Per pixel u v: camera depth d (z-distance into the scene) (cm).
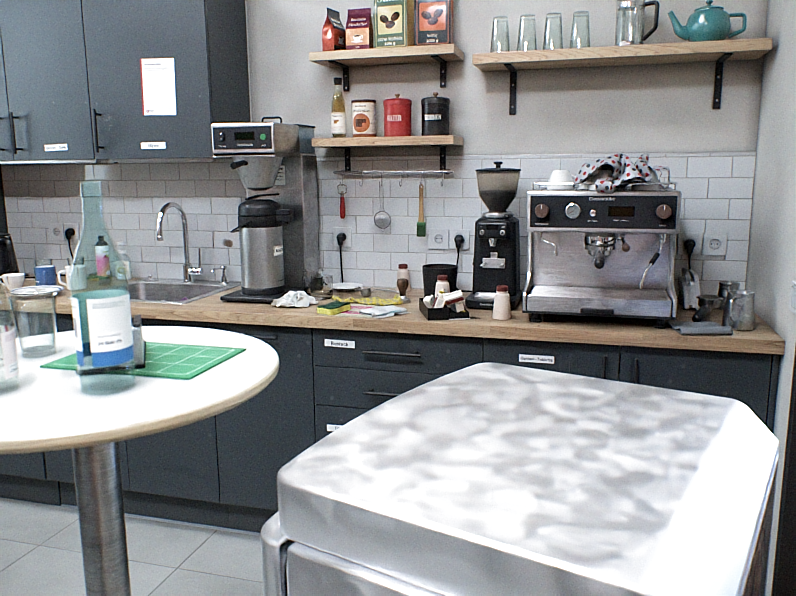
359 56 262.7
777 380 207.3
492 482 99.3
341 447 112.2
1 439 83.0
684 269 249.7
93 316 96.1
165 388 101.2
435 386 142.8
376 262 295.5
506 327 222.7
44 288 291.2
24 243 343.5
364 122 273.4
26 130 292.1
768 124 232.9
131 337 100.9
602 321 228.5
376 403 244.1
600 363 220.5
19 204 340.2
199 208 313.8
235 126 253.4
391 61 271.9
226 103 279.3
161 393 99.0
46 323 277.0
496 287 233.1
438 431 118.5
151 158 280.7
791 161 203.1
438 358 234.9
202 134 270.5
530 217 224.5
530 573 81.0
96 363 97.3
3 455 295.2
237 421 260.9
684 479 99.6
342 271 297.4
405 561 90.7
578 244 236.4
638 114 258.4
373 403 244.4
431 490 97.0
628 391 138.4
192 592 238.5
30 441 83.3
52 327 276.6
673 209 212.4
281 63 292.4
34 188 336.2
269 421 257.1
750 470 112.4
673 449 110.1
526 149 271.5
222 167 307.2
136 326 110.2
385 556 92.4
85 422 87.9
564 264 238.8
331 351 245.3
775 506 204.4
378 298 269.6
